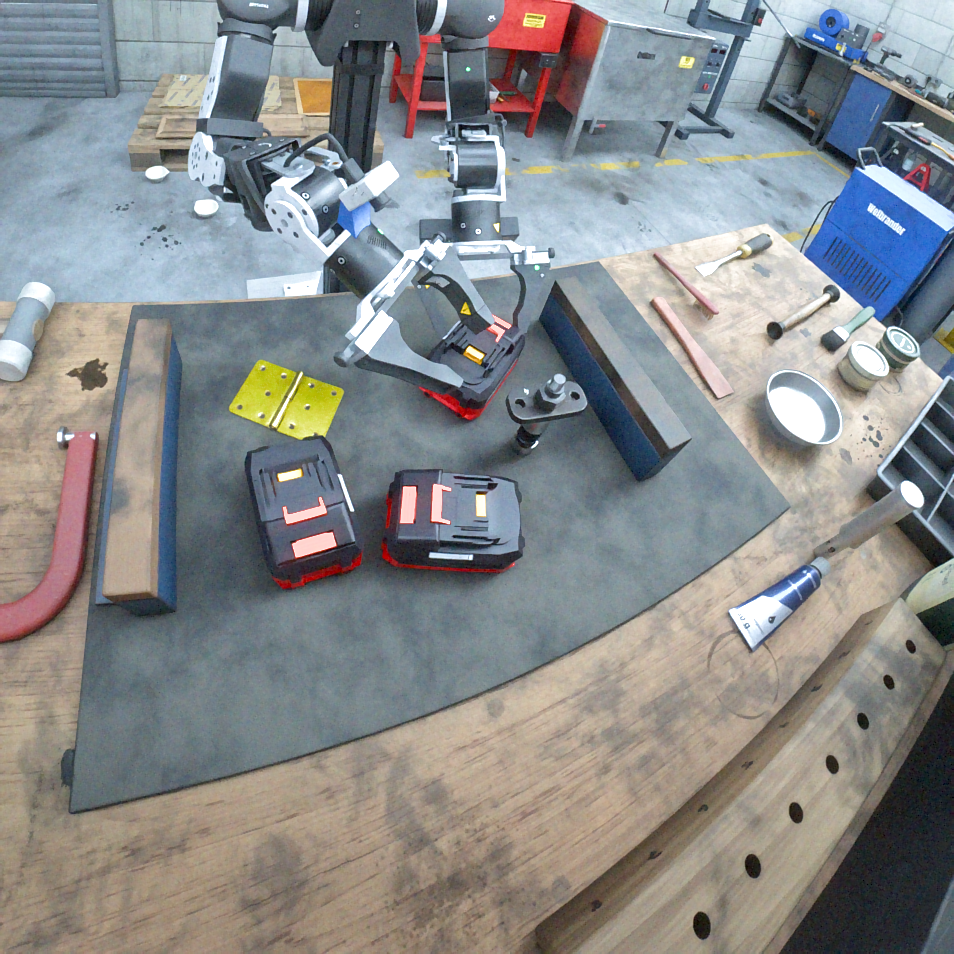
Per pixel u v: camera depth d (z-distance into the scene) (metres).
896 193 1.739
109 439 0.316
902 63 3.811
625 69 2.623
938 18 3.452
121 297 1.290
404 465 0.384
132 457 0.261
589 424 0.460
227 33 0.546
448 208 2.191
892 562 0.318
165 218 1.668
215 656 0.203
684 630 0.276
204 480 0.318
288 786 0.152
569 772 0.181
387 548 0.282
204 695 0.180
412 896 0.115
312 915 0.101
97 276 1.324
